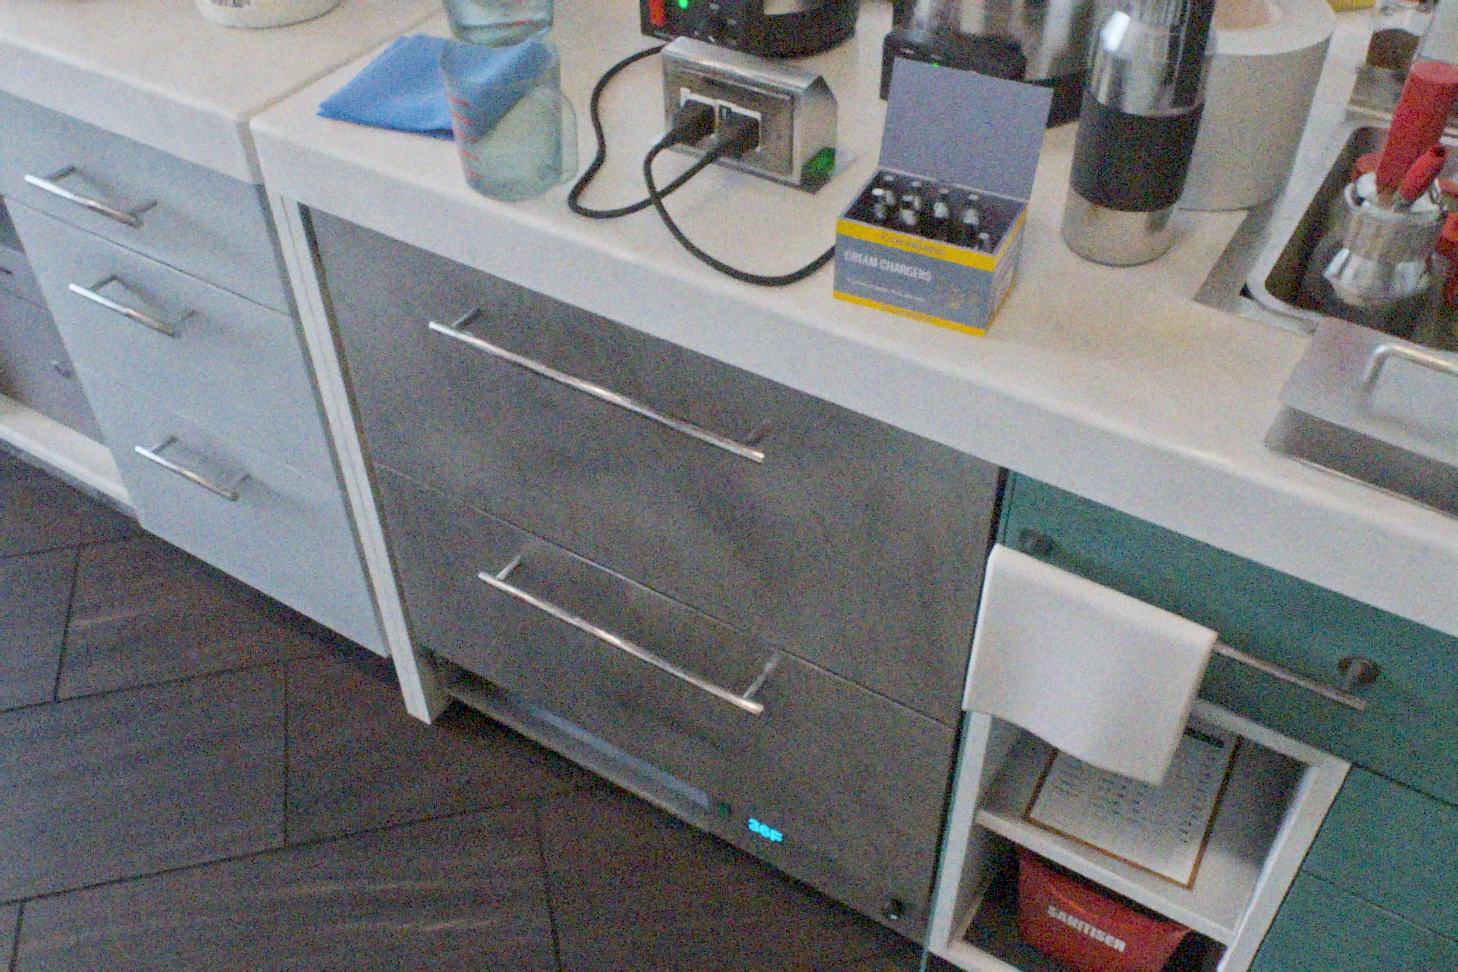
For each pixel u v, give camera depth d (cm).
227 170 126.4
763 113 107.9
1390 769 96.8
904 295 97.0
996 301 96.7
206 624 194.2
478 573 150.1
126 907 161.7
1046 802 128.8
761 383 107.9
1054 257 103.6
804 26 125.4
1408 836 99.6
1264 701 99.3
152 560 203.6
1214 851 125.3
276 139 119.6
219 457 167.5
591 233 106.5
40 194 152.4
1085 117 97.5
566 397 122.6
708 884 163.4
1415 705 92.2
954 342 95.9
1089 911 132.9
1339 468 85.4
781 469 112.7
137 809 171.7
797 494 113.5
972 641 113.5
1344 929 109.2
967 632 112.3
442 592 157.2
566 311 115.5
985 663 107.2
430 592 158.8
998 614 103.3
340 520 160.2
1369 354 88.0
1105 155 97.0
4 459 220.4
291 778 175.0
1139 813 127.8
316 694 184.9
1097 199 99.4
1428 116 90.3
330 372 141.7
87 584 200.1
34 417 209.6
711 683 130.9
